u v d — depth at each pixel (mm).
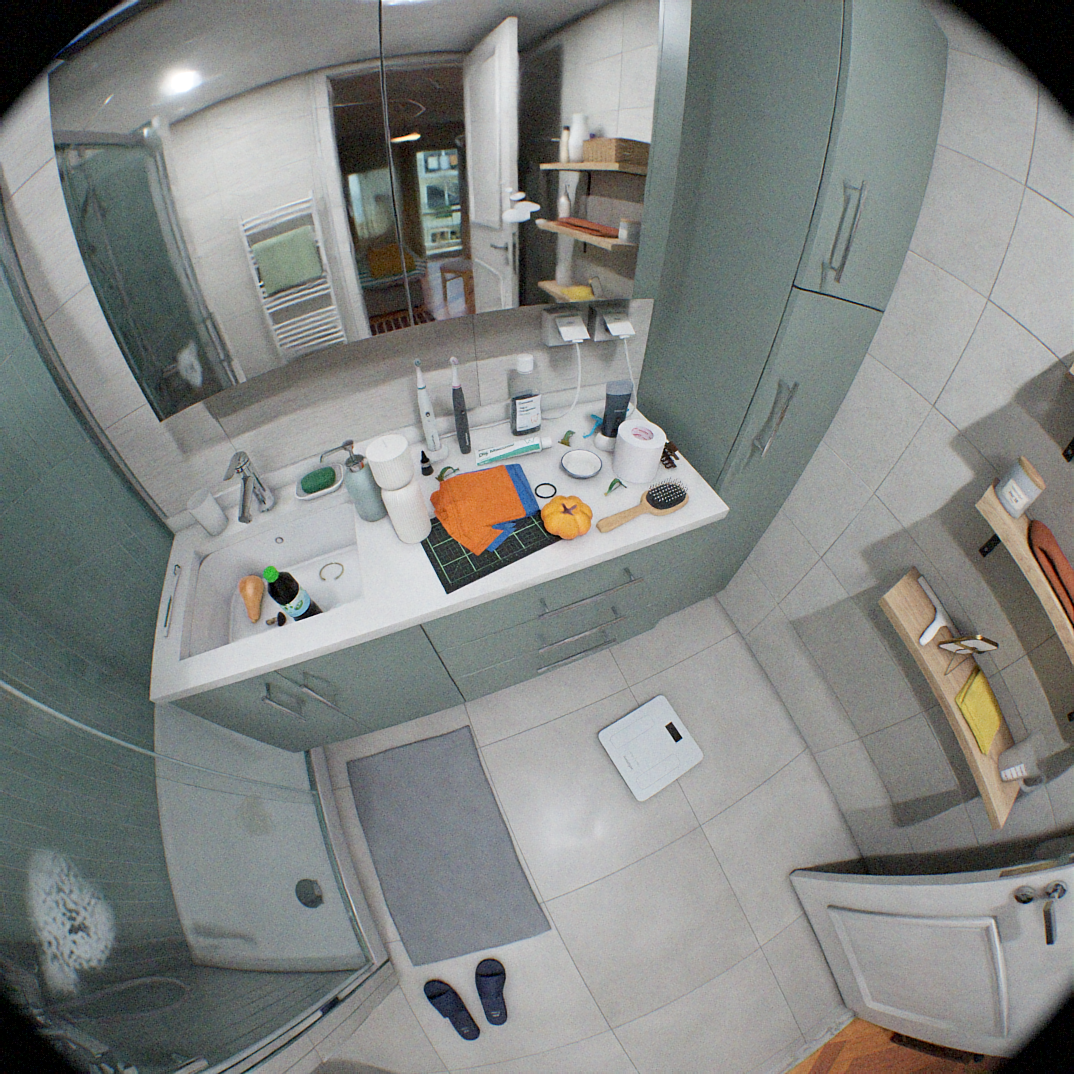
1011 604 430
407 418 856
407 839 1059
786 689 1312
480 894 959
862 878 602
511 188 424
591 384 981
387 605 644
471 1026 624
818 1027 442
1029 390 286
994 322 305
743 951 768
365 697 845
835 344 598
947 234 299
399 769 1206
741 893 915
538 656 1044
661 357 897
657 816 1122
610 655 1489
